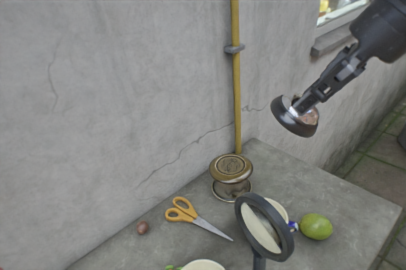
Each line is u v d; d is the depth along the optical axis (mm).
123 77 517
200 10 580
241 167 682
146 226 635
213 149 804
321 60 1079
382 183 1775
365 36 310
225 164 699
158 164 670
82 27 433
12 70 391
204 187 753
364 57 317
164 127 638
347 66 305
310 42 963
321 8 1463
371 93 1790
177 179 742
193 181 778
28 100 420
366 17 311
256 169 791
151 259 587
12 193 456
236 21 625
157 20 520
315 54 980
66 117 471
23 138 436
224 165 696
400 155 1977
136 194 657
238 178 654
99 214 602
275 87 913
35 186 479
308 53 983
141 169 638
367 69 1536
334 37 1050
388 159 1956
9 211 464
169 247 607
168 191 735
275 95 933
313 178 736
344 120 1600
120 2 459
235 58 676
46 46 409
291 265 542
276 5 752
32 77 412
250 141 909
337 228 601
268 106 929
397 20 286
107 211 615
